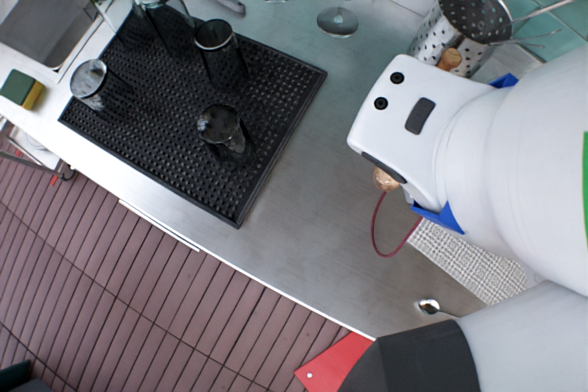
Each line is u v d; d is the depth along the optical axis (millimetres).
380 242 477
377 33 529
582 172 56
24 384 1138
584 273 63
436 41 409
